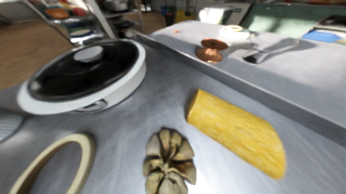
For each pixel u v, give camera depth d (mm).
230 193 130
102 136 188
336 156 154
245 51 419
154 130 192
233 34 532
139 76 272
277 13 1669
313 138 173
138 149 170
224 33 556
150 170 136
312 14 1431
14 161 163
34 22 4015
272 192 129
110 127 200
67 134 193
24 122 214
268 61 357
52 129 201
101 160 161
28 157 167
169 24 2654
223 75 260
